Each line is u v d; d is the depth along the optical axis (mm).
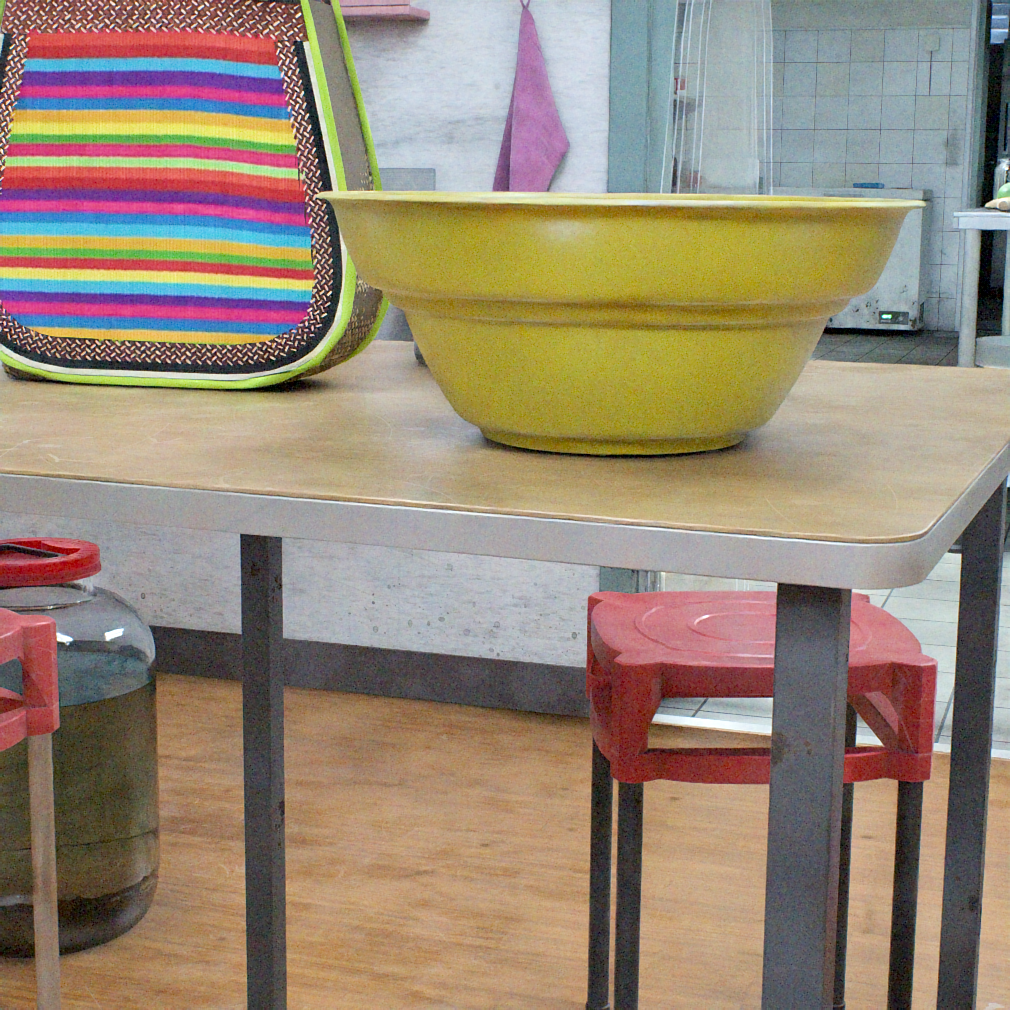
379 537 811
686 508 792
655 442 926
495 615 3073
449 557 3082
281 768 1648
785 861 804
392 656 3139
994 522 1360
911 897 1644
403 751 2854
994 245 13808
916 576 746
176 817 2549
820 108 11118
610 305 858
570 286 849
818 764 792
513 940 2151
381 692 3157
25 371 1234
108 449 942
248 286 1187
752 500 814
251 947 1666
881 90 10988
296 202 1173
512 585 3054
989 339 4679
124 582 3292
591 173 2896
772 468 905
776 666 791
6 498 882
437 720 3019
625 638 1684
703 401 906
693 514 778
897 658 1623
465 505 794
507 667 3074
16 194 1218
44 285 1222
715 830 2522
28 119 1210
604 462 918
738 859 2416
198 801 2615
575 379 892
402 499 806
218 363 1199
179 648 3270
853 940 2162
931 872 2378
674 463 917
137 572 3280
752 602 1834
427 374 1318
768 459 934
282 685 1637
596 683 1826
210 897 2268
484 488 837
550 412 910
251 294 1188
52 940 1771
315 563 3164
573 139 2896
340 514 817
